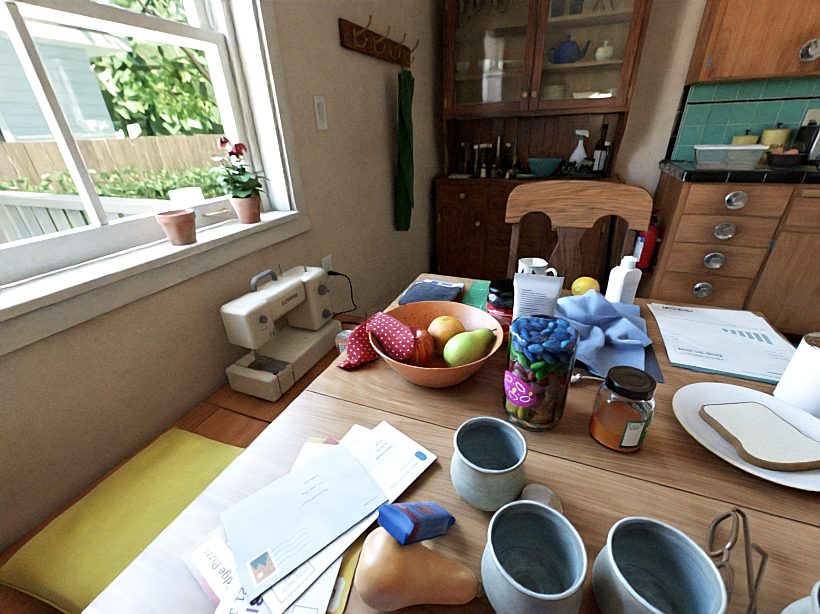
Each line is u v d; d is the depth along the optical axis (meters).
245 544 0.393
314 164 1.384
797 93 1.963
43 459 0.733
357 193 1.703
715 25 1.770
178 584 0.370
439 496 0.448
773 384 0.614
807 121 1.991
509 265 1.308
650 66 2.142
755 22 1.711
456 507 0.435
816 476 0.444
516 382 0.513
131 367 0.867
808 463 0.449
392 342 0.640
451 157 2.658
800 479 0.439
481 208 2.459
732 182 1.754
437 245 2.700
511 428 0.441
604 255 2.690
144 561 0.391
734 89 2.047
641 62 2.149
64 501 0.778
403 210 2.079
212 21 1.069
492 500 0.400
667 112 2.204
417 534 0.340
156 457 0.767
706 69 1.848
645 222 1.098
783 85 1.970
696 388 0.585
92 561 0.587
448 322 0.676
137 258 0.854
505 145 2.600
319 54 1.321
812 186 1.675
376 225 1.928
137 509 0.657
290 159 1.242
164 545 0.406
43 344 0.707
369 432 0.535
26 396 0.694
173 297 0.939
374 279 1.998
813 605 0.272
